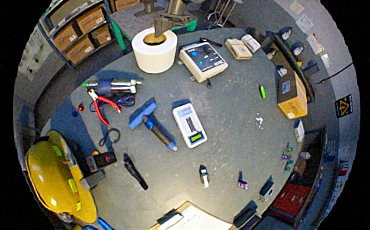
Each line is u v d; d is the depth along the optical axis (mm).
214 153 352
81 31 684
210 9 1905
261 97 461
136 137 315
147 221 241
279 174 389
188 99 378
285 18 804
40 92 612
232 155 362
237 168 354
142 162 300
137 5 455
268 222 809
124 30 378
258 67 517
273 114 458
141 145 313
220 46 476
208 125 370
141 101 344
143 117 307
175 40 304
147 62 312
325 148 700
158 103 354
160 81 373
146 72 371
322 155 628
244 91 442
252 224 250
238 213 305
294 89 376
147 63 317
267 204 335
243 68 479
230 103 410
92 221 113
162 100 359
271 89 500
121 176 273
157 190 286
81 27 575
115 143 291
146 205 262
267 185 348
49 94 806
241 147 377
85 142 266
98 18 675
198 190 310
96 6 587
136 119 299
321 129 987
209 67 369
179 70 399
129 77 354
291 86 406
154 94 358
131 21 401
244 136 390
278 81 546
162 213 264
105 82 267
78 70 1061
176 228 248
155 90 362
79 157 236
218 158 350
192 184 312
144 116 308
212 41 458
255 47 517
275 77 546
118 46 1287
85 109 291
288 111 452
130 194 262
